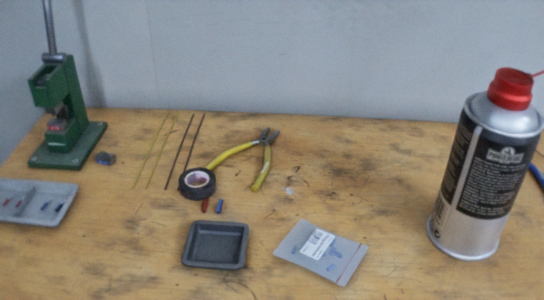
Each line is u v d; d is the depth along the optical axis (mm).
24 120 903
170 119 833
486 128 470
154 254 577
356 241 601
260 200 663
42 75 676
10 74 837
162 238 600
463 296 527
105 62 812
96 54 802
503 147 468
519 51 745
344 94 823
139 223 621
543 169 727
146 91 844
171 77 824
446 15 720
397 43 757
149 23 763
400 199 668
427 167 729
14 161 726
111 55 802
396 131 810
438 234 586
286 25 752
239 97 841
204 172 683
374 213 644
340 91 820
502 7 702
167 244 592
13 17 763
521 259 571
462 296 527
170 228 615
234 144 772
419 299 526
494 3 699
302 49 776
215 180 671
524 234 608
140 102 859
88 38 784
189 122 820
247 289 538
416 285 543
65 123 718
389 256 580
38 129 805
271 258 577
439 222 580
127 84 837
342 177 707
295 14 740
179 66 810
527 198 668
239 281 547
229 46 781
